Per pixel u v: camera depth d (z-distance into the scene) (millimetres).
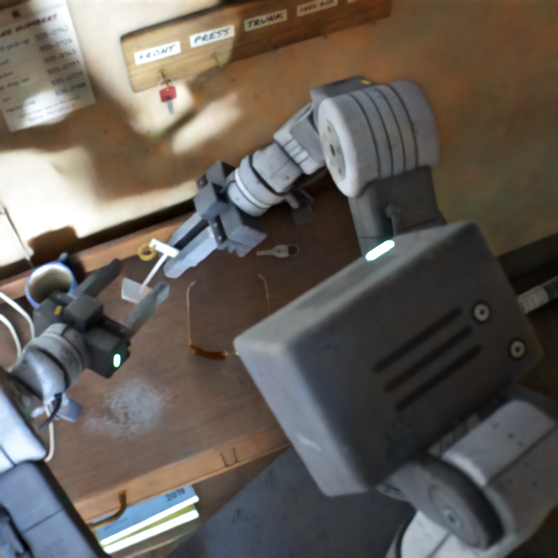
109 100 1079
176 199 1322
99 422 1168
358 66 1230
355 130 642
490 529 245
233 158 1295
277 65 1157
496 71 1383
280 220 1355
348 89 725
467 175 1644
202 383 1200
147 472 1127
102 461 1136
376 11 1119
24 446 537
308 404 264
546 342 2081
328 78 1226
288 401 288
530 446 251
